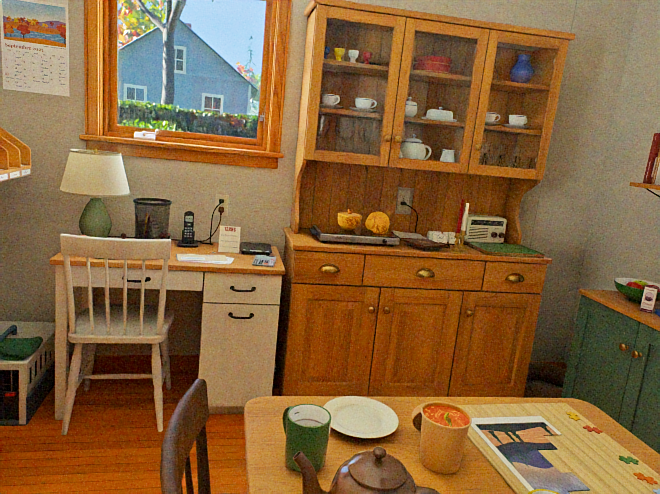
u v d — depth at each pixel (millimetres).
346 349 2569
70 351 2785
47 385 2539
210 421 2455
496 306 2667
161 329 2259
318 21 2352
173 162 2673
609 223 3031
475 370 2725
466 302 2630
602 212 3092
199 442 1007
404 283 2547
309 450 955
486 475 1020
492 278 2627
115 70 2638
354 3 2353
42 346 2427
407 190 2928
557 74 2606
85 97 2520
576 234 3177
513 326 2709
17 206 2589
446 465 1005
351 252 2454
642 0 2911
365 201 2865
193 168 2696
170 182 2691
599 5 2898
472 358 2709
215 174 2722
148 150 2626
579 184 3109
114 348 2823
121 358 2829
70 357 2779
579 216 3155
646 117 2821
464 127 2583
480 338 2690
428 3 2731
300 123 2645
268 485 927
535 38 2547
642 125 2844
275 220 2830
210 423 2439
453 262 2570
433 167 2594
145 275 2272
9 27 2421
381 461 783
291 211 2798
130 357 2836
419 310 2596
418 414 1119
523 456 1083
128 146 2606
